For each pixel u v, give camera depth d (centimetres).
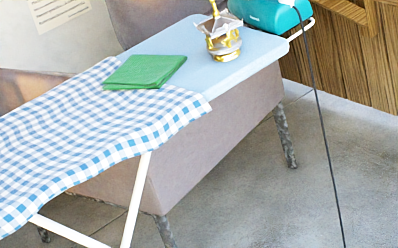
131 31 312.0
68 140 191.0
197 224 303.8
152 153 252.1
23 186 179.3
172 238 267.4
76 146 188.0
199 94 193.6
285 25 211.1
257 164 326.0
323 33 329.1
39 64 377.0
